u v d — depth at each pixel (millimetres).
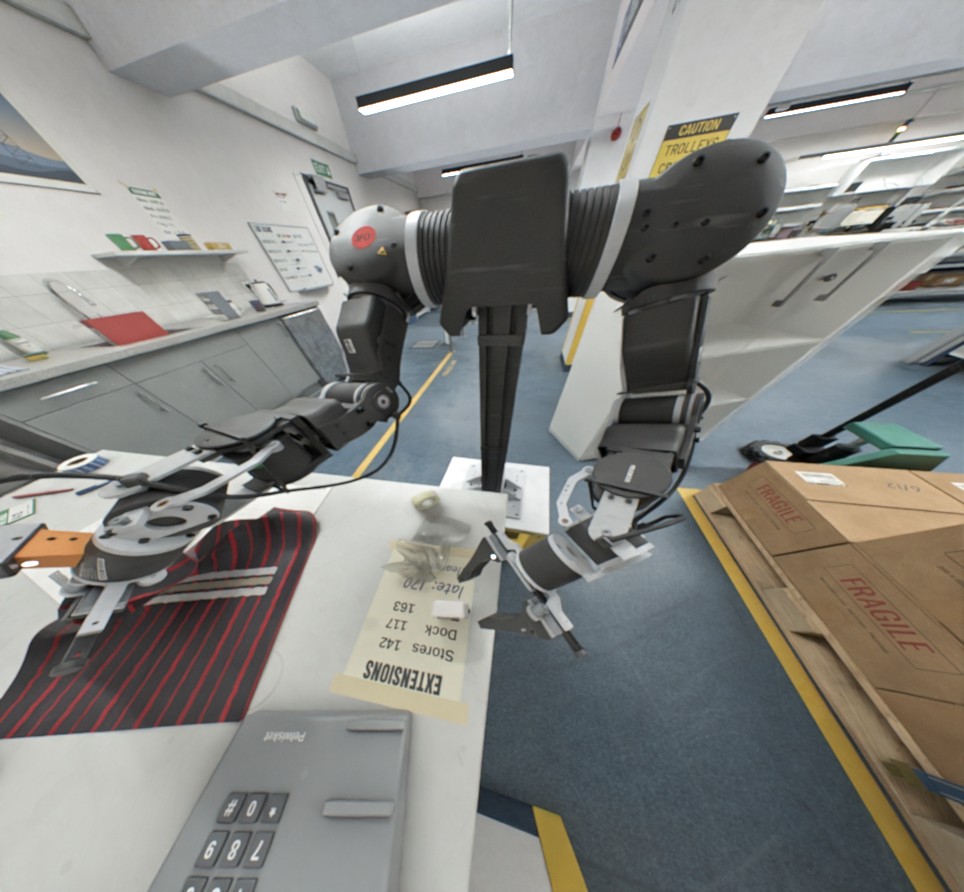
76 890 201
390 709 267
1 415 951
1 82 1123
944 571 508
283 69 2271
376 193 3795
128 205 1516
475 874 395
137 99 1496
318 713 260
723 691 676
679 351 236
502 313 285
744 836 513
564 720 658
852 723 604
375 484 540
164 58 1340
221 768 228
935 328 2533
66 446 1121
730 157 168
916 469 830
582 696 690
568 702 684
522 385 2283
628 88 2106
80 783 244
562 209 190
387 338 283
